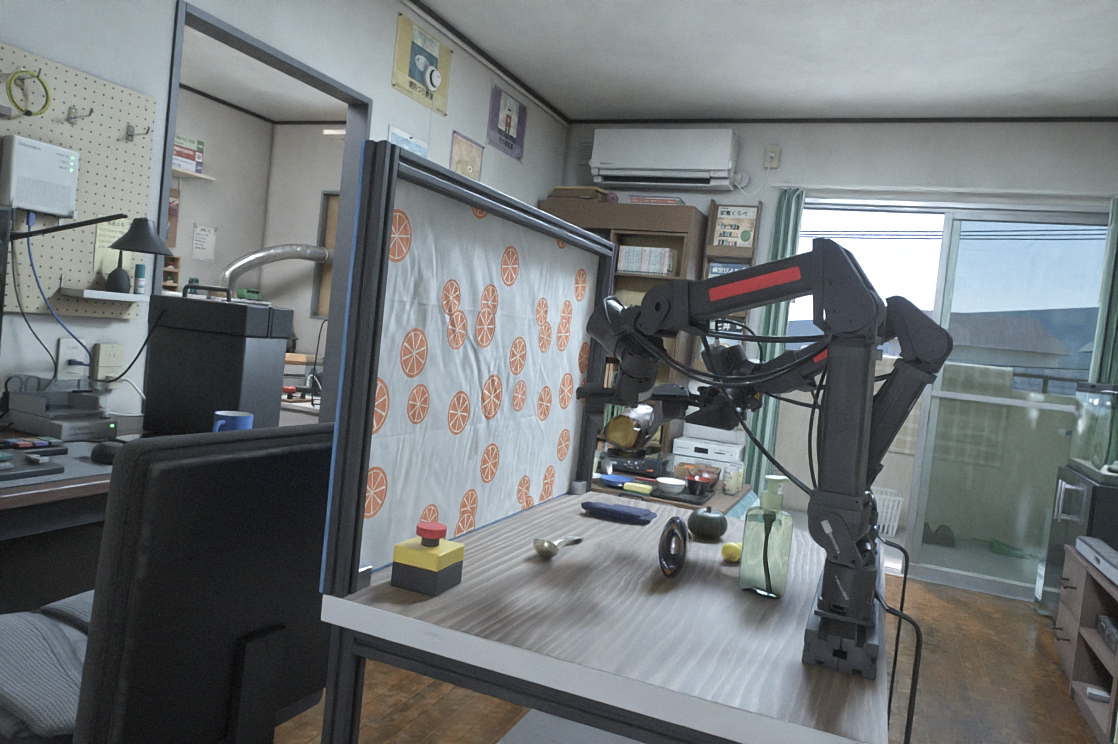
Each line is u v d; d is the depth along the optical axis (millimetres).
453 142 3589
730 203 4407
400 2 3114
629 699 818
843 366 958
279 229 5619
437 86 3360
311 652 1172
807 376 1361
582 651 874
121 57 2051
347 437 960
